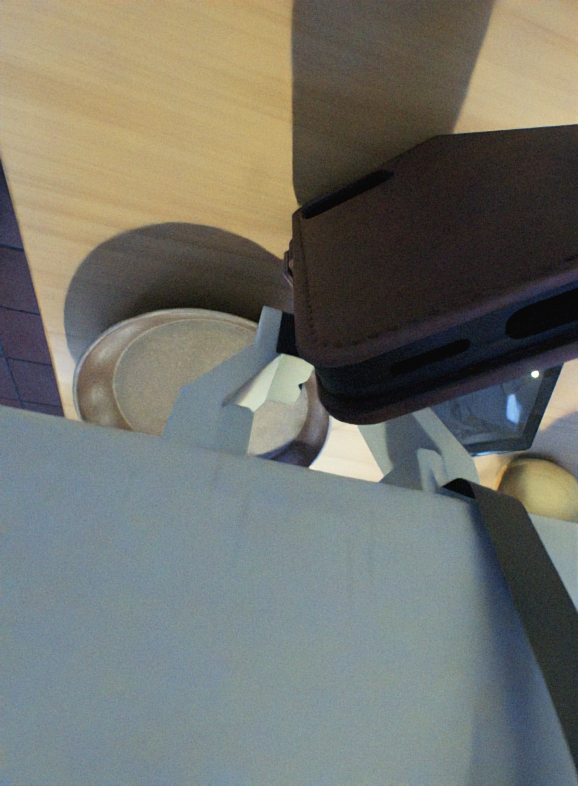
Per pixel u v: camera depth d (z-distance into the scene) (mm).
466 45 137
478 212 66
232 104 146
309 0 129
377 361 51
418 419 70
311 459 256
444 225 69
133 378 229
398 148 157
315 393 231
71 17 131
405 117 150
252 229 178
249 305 204
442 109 149
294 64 139
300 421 258
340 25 133
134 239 180
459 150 112
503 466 299
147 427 258
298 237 119
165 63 139
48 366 1145
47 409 1264
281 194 168
